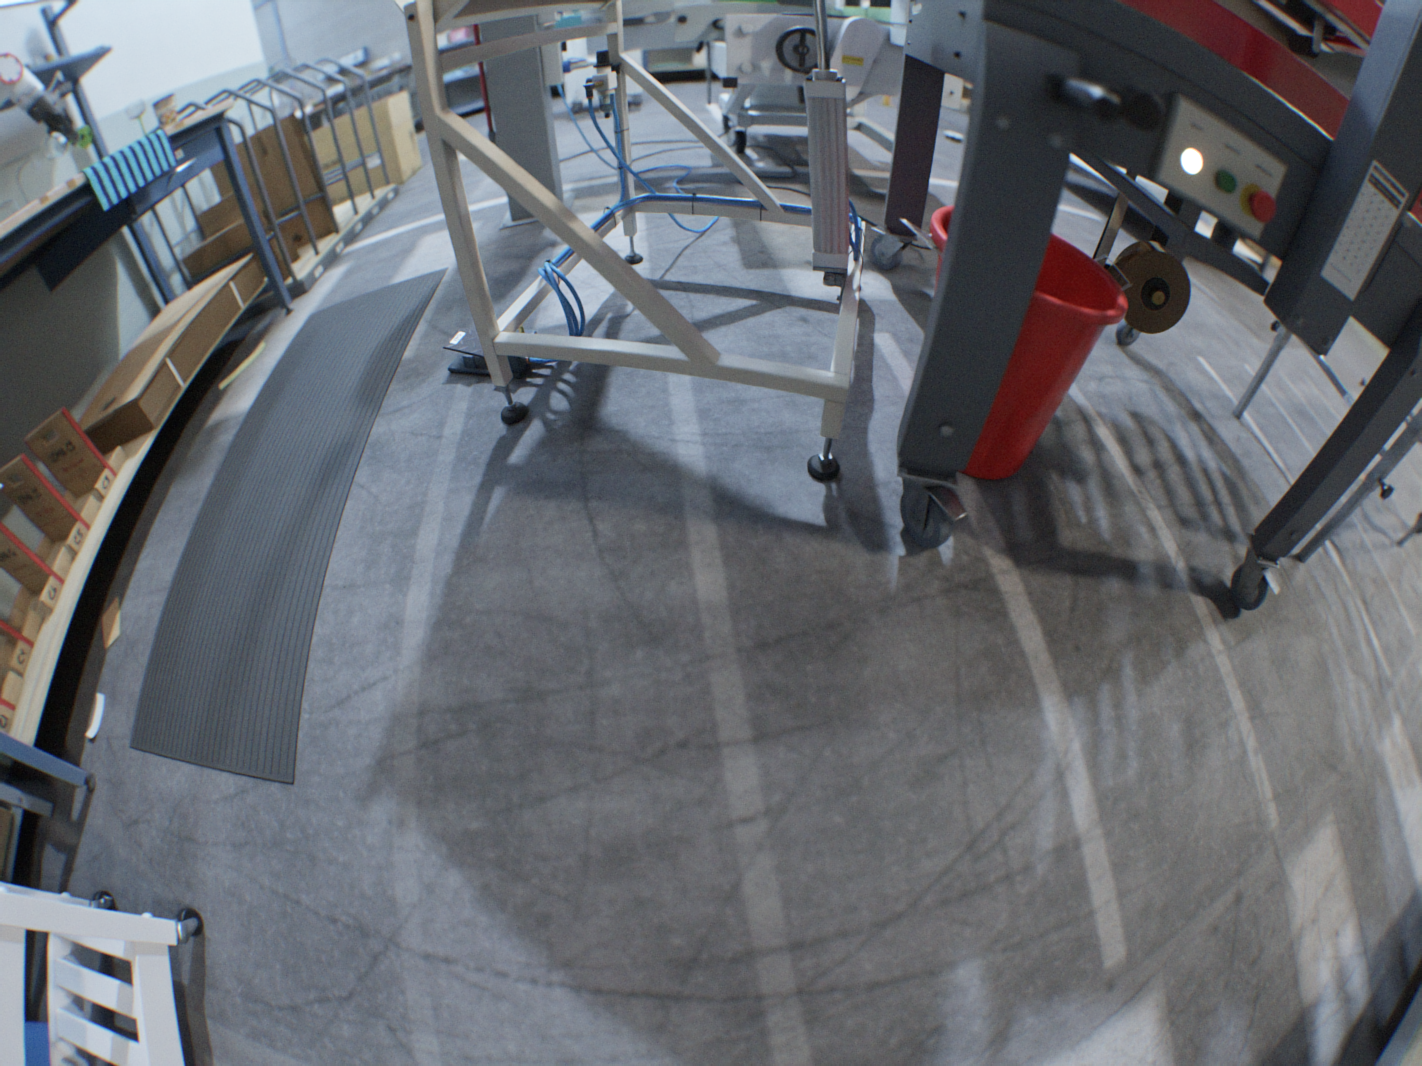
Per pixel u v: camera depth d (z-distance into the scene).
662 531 0.822
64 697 0.500
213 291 1.024
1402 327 0.226
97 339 0.792
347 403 1.040
